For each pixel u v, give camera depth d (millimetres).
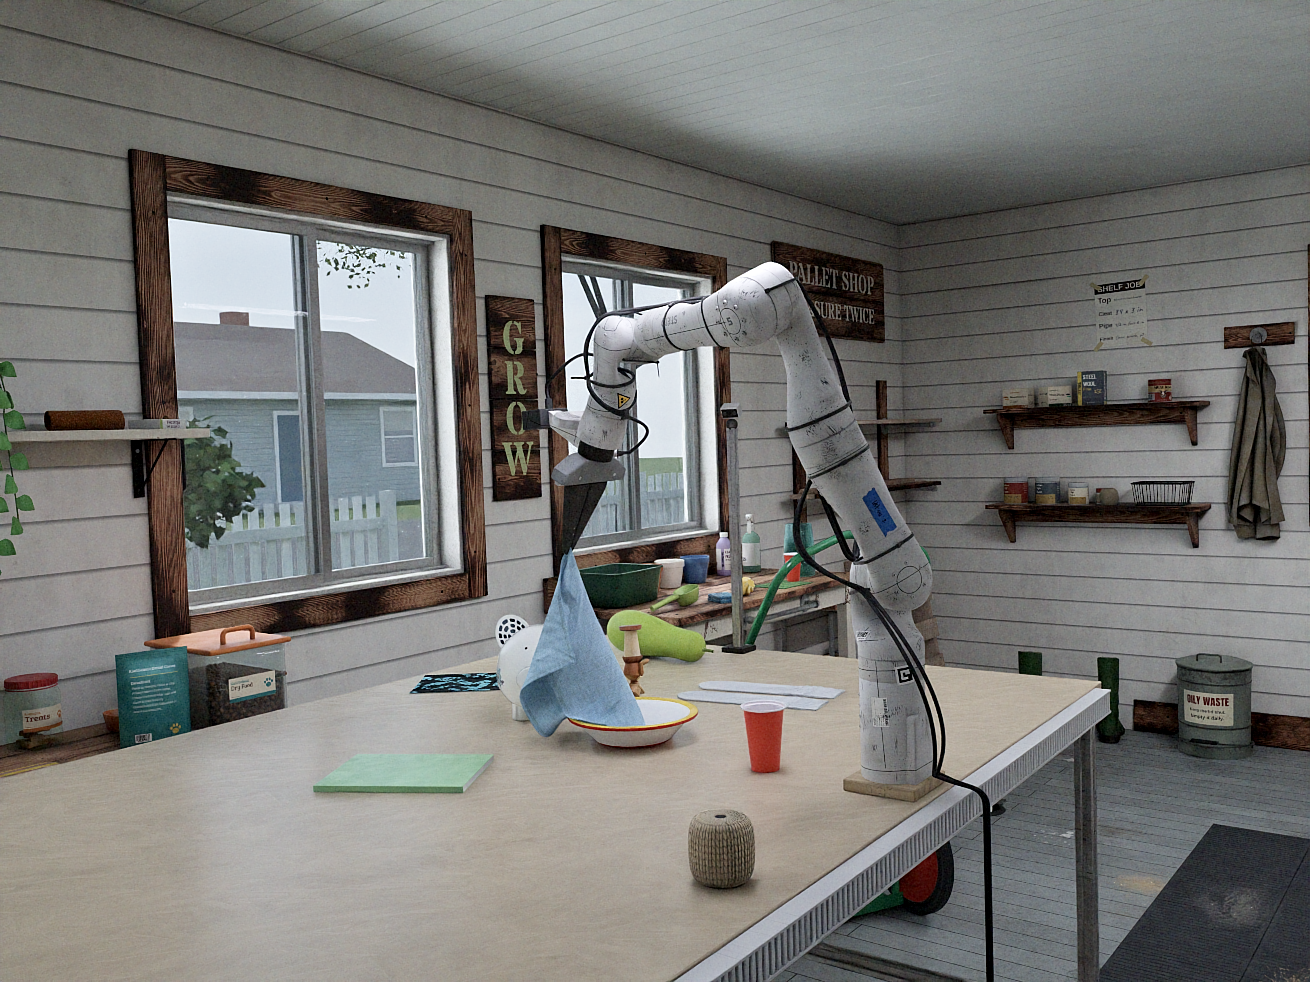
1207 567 4963
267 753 1937
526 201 3615
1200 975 2870
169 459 2653
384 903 1284
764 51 3073
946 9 2810
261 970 1129
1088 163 4537
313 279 3051
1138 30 3009
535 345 3625
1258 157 4534
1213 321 4891
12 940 1220
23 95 2413
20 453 2200
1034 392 5368
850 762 1767
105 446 2553
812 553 2934
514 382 3551
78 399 2506
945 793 1612
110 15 2560
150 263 2615
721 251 4480
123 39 2584
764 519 4735
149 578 2635
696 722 2046
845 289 5248
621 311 1780
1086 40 3074
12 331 2397
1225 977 2855
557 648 1888
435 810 1604
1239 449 4772
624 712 1915
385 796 1676
